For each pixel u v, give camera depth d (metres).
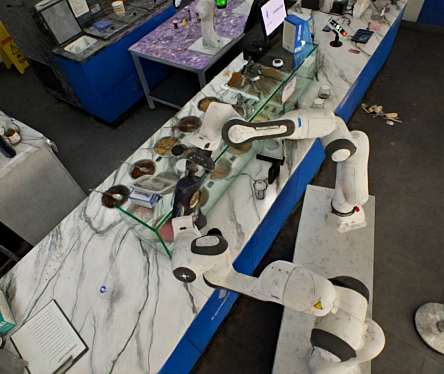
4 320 1.313
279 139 1.650
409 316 2.063
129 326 1.330
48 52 3.039
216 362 2.015
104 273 1.491
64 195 2.524
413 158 2.859
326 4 2.928
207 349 2.014
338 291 0.779
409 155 2.885
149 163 1.931
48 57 3.120
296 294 0.747
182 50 2.931
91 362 1.258
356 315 0.753
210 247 0.900
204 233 1.570
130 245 1.569
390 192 2.663
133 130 3.480
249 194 1.687
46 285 1.481
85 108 3.485
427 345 1.952
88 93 3.157
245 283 0.921
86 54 2.837
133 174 1.884
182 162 1.371
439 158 2.830
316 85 2.198
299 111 1.122
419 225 2.451
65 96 3.556
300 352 1.330
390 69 3.698
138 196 1.332
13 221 2.235
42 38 2.900
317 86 2.190
